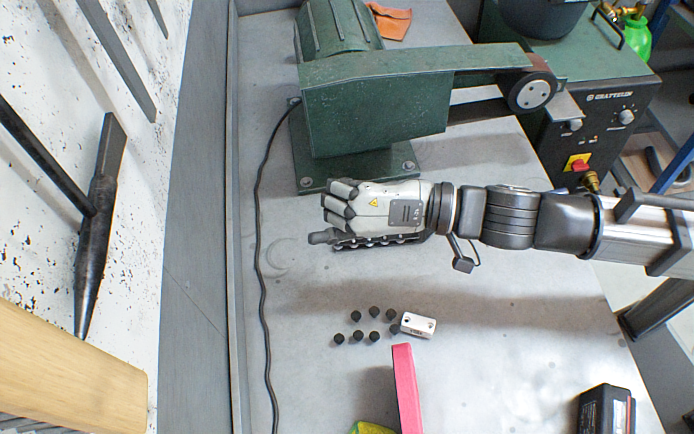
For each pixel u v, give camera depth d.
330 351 0.693
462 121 0.750
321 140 0.725
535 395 0.629
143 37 0.426
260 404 0.656
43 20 0.247
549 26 0.972
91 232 0.246
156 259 0.388
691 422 1.112
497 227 0.503
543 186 0.833
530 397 0.628
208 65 0.825
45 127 0.240
